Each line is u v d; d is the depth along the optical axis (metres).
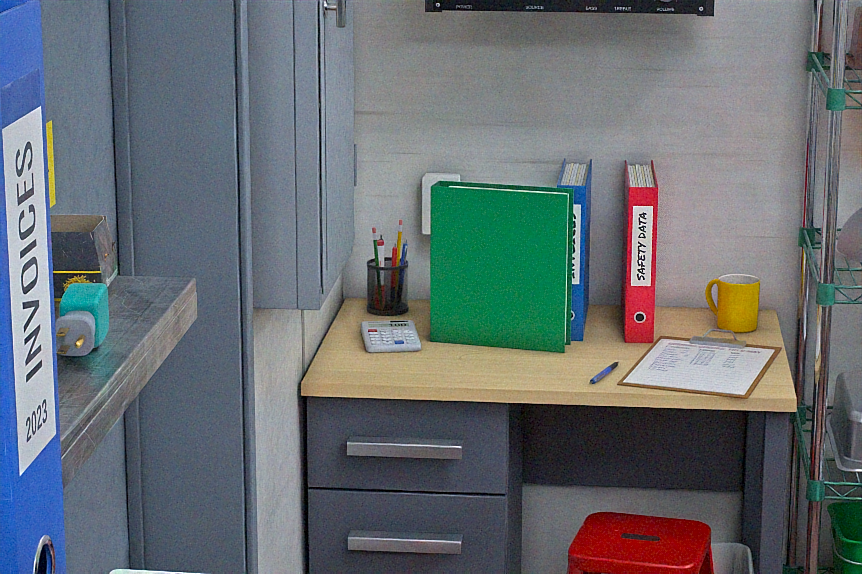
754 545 4.122
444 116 4.031
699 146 3.996
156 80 2.961
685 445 4.115
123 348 1.469
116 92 2.959
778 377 3.625
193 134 2.976
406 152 4.056
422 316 4.002
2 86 0.859
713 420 4.096
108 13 2.932
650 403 3.537
